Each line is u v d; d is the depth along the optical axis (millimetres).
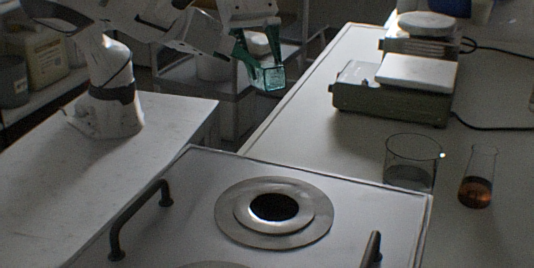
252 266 556
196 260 564
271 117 1286
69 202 1211
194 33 764
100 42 1359
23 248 1077
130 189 1256
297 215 622
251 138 1197
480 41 1773
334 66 1577
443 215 963
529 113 1316
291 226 605
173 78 2508
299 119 1284
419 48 1496
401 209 641
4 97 2959
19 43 3078
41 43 3152
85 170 1326
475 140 1199
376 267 555
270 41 949
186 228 609
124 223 563
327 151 1155
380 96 1252
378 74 1247
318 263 560
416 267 560
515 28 1893
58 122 1545
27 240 1098
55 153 1396
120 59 1394
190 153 752
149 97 1694
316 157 1134
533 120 1284
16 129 3119
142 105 1644
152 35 734
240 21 928
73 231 1123
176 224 615
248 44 2743
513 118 1293
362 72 1335
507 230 927
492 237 911
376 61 1613
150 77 3790
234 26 921
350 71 1340
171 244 585
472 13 1910
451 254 874
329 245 585
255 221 613
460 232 922
